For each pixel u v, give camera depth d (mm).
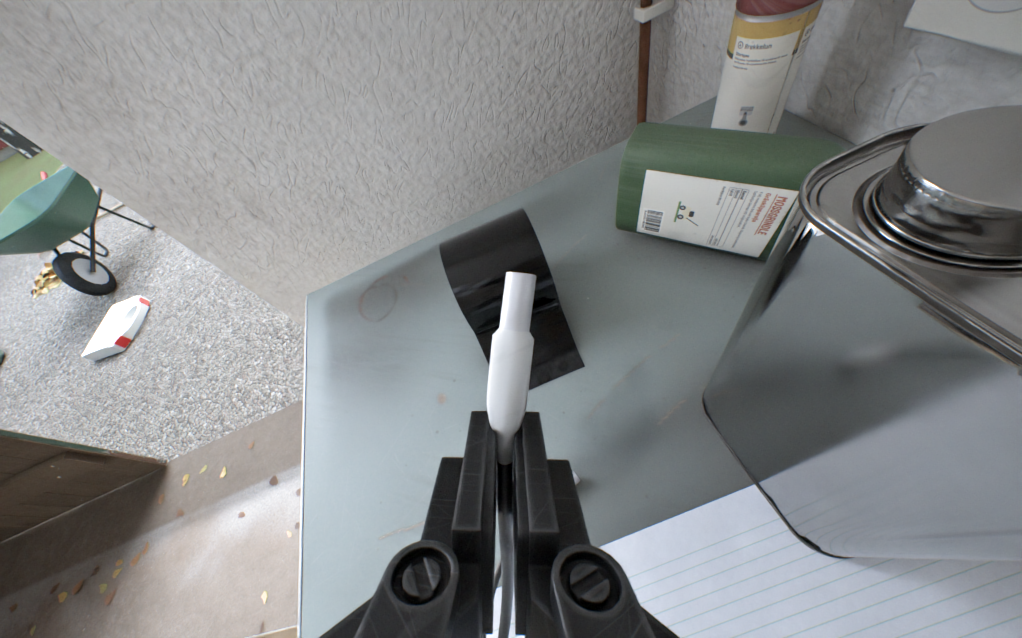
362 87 479
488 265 273
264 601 1104
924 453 104
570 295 338
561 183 426
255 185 531
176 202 516
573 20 494
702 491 228
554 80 547
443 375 334
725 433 230
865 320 102
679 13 463
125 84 408
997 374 78
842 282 104
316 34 425
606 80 571
